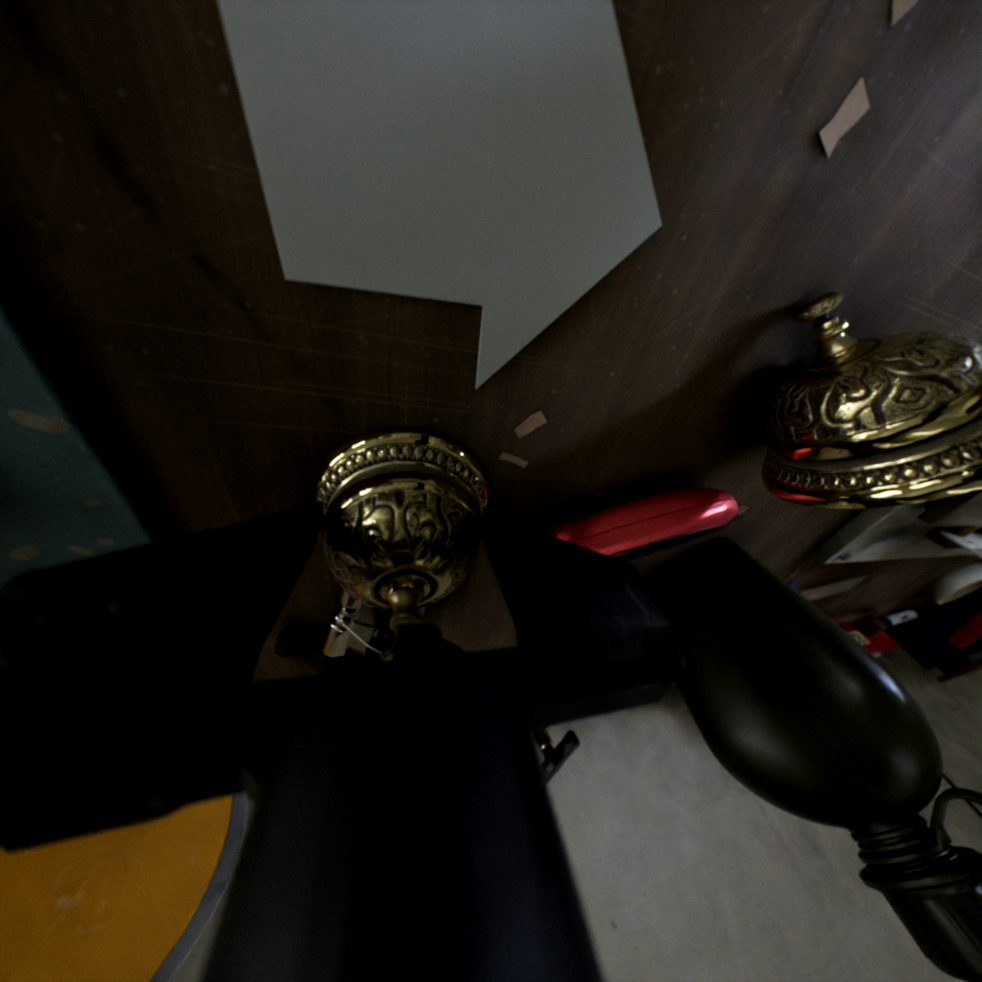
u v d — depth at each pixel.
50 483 0.115
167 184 0.085
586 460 0.184
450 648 0.203
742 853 0.447
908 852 0.162
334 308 0.111
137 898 0.199
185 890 0.205
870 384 0.129
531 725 0.083
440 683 0.057
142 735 0.059
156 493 0.138
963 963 0.142
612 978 0.342
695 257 0.127
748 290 0.141
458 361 0.132
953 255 0.153
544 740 0.360
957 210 0.139
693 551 0.285
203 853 0.217
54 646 0.058
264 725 0.067
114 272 0.093
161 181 0.084
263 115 0.081
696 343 0.152
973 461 0.115
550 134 0.094
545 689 0.090
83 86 0.073
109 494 0.122
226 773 0.058
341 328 0.115
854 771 0.176
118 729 0.058
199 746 0.062
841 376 0.138
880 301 0.160
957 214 0.140
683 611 0.284
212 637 0.072
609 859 0.411
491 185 0.099
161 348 0.107
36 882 0.195
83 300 0.095
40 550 0.130
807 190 0.121
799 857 0.458
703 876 0.420
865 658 0.183
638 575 0.100
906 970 0.397
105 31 0.069
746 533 0.286
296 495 0.155
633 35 0.087
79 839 0.210
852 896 0.439
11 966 0.174
